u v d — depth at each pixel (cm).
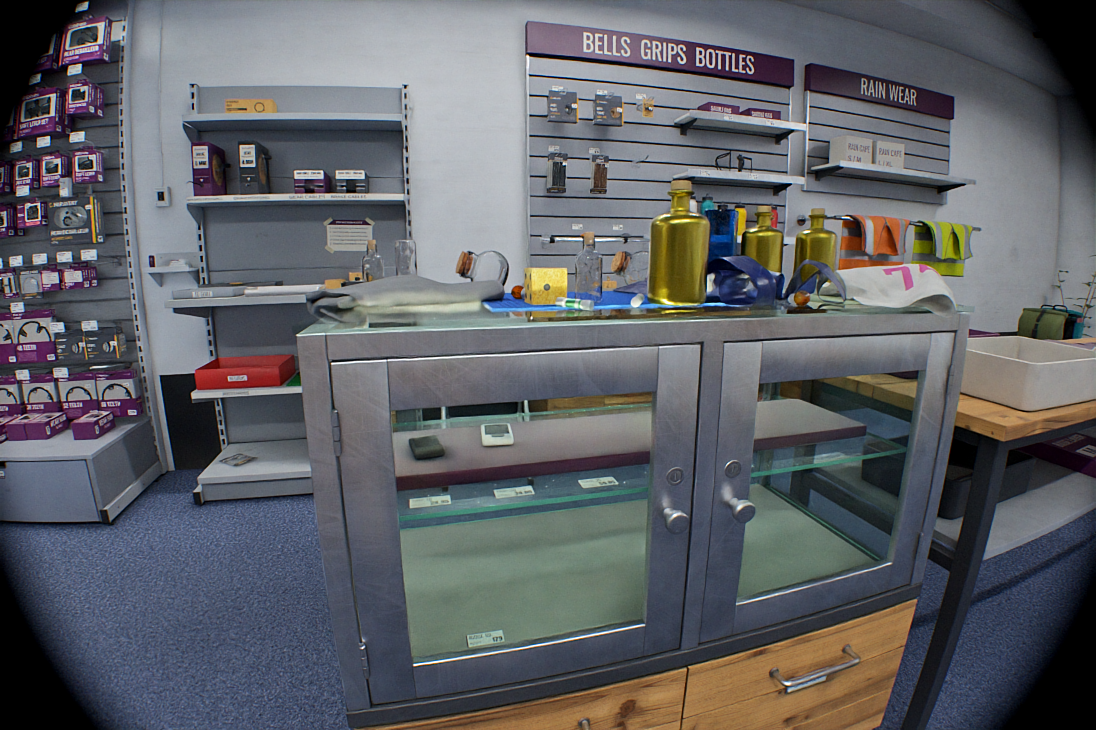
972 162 338.4
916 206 330.8
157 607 142.6
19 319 195.0
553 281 71.8
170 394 237.9
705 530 71.5
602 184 258.8
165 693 110.5
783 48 284.8
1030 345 111.1
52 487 177.0
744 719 81.9
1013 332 382.2
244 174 208.9
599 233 274.4
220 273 231.5
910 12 271.6
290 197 215.4
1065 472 121.6
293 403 251.1
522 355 60.2
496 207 261.6
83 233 194.0
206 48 213.6
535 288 71.3
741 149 286.2
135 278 219.1
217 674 119.5
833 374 72.6
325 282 230.5
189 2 207.0
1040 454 132.1
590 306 65.7
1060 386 85.3
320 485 56.8
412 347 56.6
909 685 114.5
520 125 256.9
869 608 84.5
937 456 82.1
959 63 320.7
